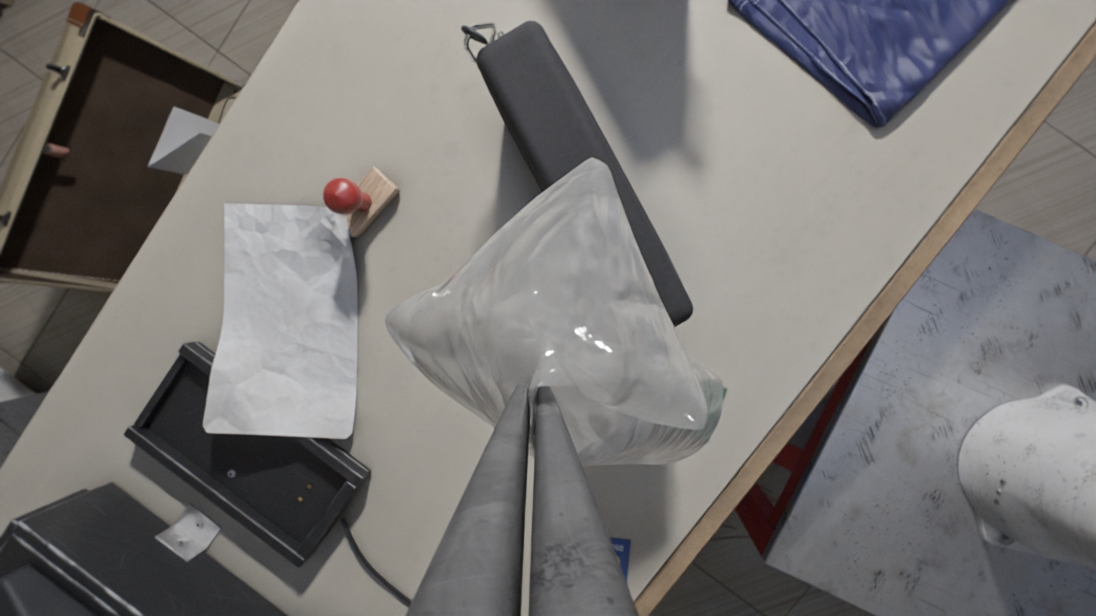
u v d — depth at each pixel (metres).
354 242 0.584
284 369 0.591
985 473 0.633
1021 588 0.671
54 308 1.635
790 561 0.690
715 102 0.548
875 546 0.681
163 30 1.561
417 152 0.573
